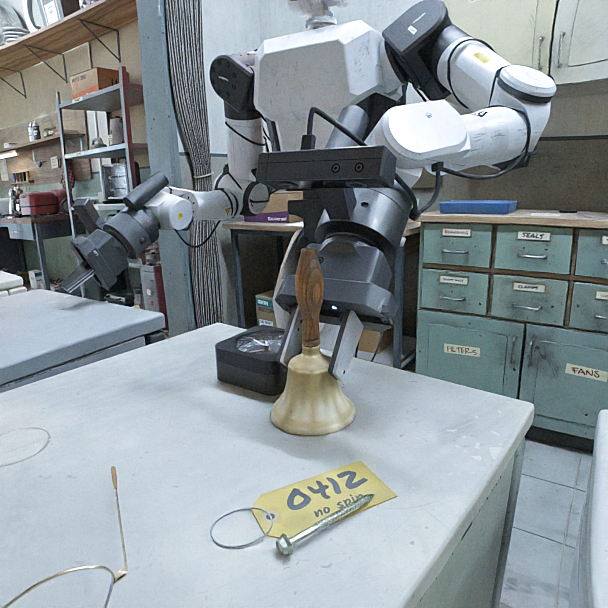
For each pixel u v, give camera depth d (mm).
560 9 1523
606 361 1570
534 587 1146
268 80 853
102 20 3136
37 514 295
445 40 714
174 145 2235
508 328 1756
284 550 257
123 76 2736
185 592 236
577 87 1612
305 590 237
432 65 743
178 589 238
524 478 1598
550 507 1437
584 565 305
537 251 1629
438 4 728
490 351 1817
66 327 712
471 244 1763
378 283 415
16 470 344
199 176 2309
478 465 340
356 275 409
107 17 3086
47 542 271
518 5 1585
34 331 695
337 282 411
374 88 798
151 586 239
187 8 2079
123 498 314
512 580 1171
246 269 2792
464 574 330
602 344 1568
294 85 829
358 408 433
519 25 1598
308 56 801
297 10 858
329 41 775
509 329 1755
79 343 650
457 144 470
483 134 527
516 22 1601
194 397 467
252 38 2574
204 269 2431
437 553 262
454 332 1886
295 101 836
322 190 408
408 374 506
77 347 648
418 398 449
